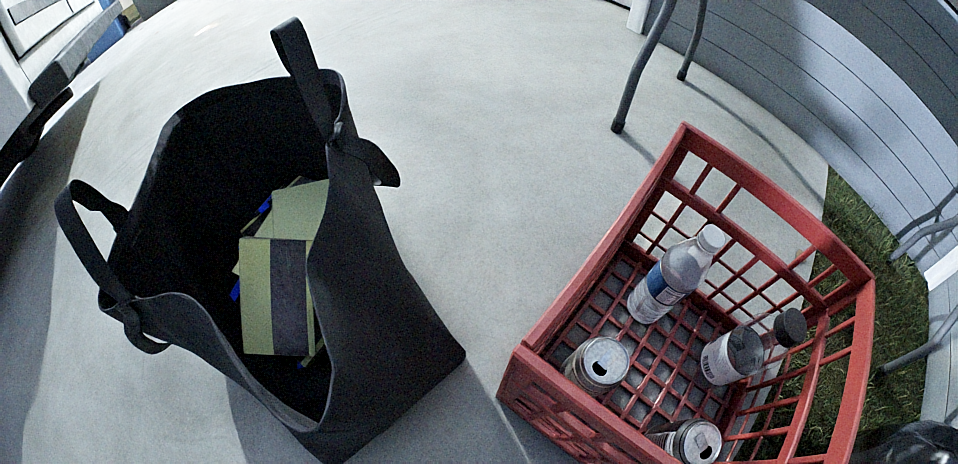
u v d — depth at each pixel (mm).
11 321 437
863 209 622
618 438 189
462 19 1066
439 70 876
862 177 619
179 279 380
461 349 443
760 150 722
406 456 409
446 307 527
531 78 848
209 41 1242
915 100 341
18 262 572
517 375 263
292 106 451
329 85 387
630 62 915
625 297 526
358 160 377
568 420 265
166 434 388
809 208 618
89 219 659
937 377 262
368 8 1183
